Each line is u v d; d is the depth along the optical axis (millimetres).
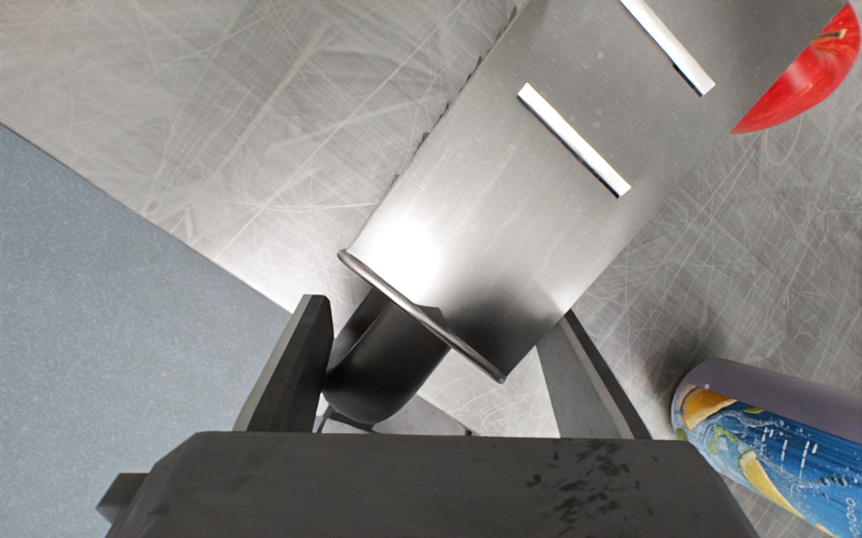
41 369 916
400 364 109
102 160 166
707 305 241
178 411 984
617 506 59
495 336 114
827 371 265
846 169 263
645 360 232
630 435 82
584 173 111
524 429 215
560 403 115
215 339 998
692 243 237
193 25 172
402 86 194
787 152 251
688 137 114
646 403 233
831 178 260
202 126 174
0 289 893
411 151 196
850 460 148
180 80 172
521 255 111
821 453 157
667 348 235
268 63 180
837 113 260
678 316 236
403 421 921
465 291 110
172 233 173
